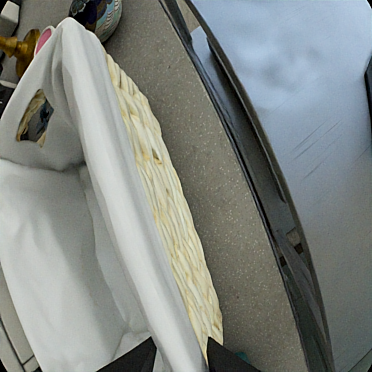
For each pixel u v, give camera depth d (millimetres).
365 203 183
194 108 219
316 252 204
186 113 221
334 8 174
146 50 228
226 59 220
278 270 207
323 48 186
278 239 819
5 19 247
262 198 931
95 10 182
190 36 927
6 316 136
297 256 594
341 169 192
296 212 209
